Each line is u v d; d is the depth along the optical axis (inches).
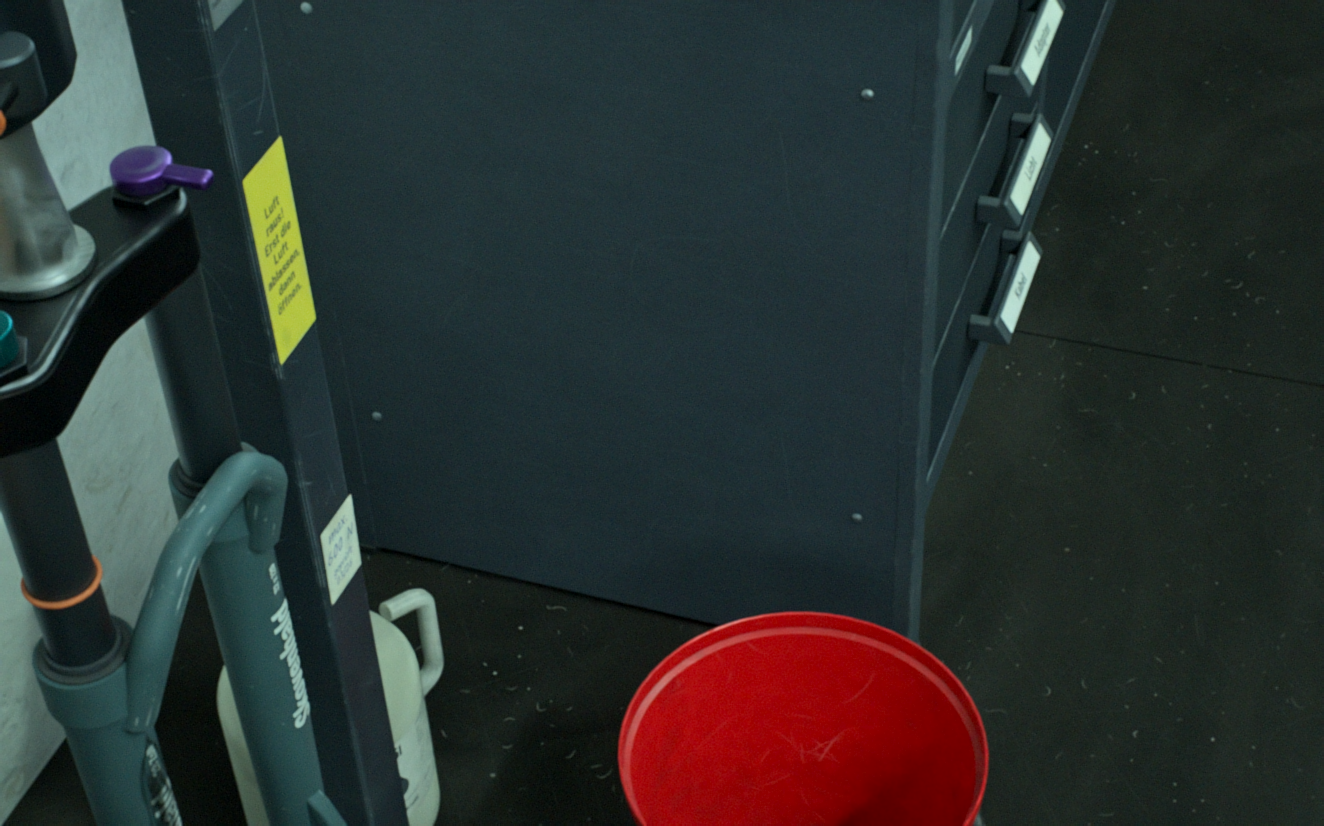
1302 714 80.49
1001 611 85.05
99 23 76.17
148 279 38.95
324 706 57.47
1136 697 81.46
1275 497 89.10
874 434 75.13
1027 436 92.58
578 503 82.72
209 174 38.88
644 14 67.13
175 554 39.72
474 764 80.54
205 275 48.25
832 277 71.27
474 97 71.61
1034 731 80.46
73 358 36.96
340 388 83.14
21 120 34.67
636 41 67.89
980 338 80.31
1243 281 99.76
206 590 45.90
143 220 38.93
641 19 67.28
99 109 77.00
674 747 72.35
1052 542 87.76
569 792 79.34
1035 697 81.68
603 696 82.73
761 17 65.71
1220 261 100.95
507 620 85.95
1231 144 107.91
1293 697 81.11
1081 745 79.86
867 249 70.02
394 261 77.78
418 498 85.80
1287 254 101.10
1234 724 80.28
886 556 78.79
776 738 74.77
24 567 38.50
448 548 87.16
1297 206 103.82
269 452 51.46
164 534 86.85
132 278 38.55
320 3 71.31
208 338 41.58
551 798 79.18
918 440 74.58
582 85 69.73
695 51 67.35
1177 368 95.42
